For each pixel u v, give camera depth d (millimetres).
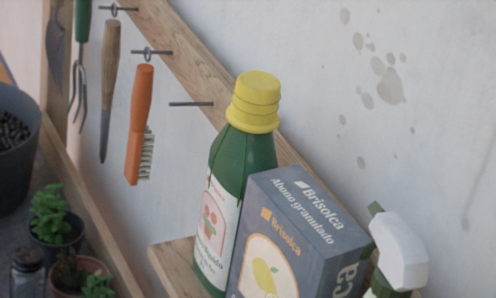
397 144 885
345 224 805
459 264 823
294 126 1065
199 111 1310
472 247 804
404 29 852
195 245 1002
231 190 901
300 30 1024
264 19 1097
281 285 827
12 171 1524
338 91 969
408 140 868
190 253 1039
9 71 2413
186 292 982
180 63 1207
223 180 908
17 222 1580
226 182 904
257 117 871
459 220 815
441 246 843
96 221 1514
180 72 1211
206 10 1244
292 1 1032
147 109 1245
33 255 1256
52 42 1638
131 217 1650
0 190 1528
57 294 1335
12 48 2347
